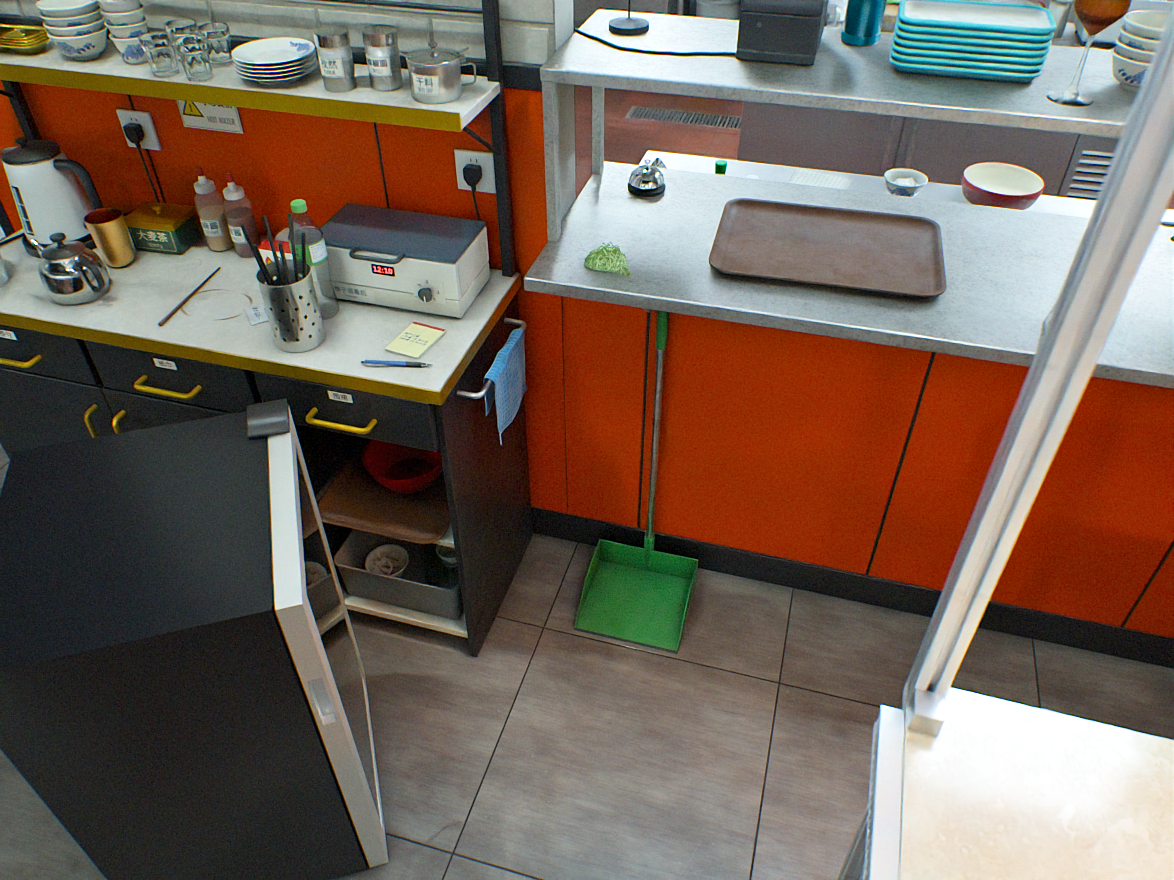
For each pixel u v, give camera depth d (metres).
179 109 1.961
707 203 1.936
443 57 1.561
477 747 2.028
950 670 1.081
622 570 2.424
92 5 1.725
